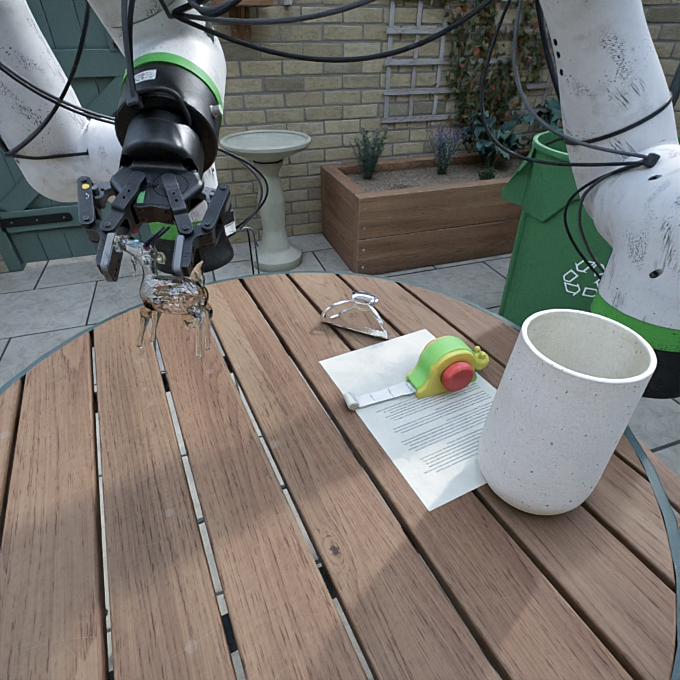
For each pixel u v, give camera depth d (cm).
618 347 35.2
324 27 221.4
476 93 263.2
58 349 61.3
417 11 230.0
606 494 41.8
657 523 39.4
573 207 141.0
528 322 34.9
